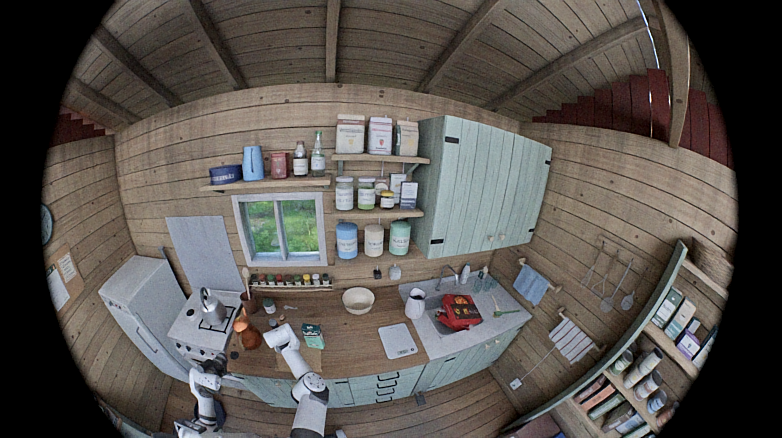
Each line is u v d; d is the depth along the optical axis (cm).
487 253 151.2
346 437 75.8
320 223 105.6
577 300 73.1
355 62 78.2
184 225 80.1
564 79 65.8
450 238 92.3
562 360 69.7
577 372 55.0
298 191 96.5
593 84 57.2
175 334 54.7
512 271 130.5
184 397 49.9
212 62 49.1
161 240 75.8
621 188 50.4
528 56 59.7
